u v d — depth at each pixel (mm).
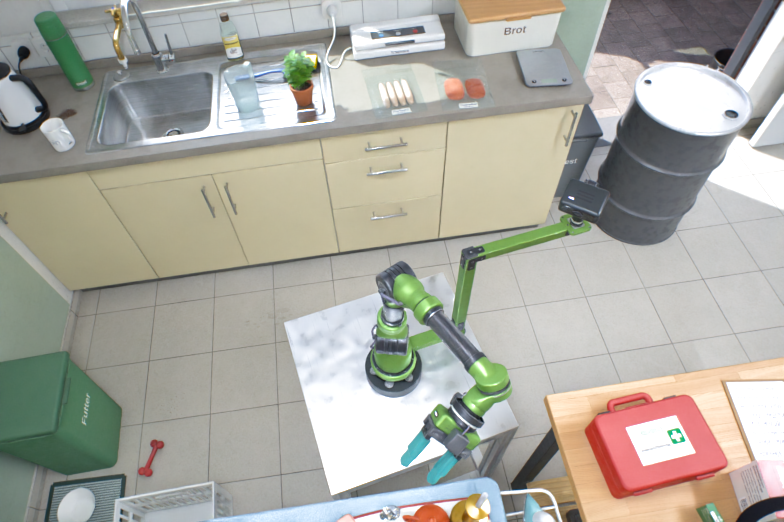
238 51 2183
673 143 2168
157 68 2185
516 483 1994
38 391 1852
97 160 1928
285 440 2234
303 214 2373
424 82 2074
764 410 1339
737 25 3698
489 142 2166
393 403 1560
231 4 2103
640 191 2429
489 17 2011
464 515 1178
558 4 2034
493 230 2762
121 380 2427
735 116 2154
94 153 1948
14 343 2130
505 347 2417
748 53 2850
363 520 1234
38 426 1780
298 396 2340
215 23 2179
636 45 3625
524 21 2048
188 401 2353
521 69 2062
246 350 2480
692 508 1227
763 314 2436
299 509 1257
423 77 2092
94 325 2599
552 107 2005
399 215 2400
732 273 2568
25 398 1840
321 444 1504
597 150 3080
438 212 2488
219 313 2600
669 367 2319
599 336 2421
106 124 2082
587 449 1315
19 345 2160
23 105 1979
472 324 2492
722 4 3851
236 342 2506
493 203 2488
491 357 2394
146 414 2329
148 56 2238
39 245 2300
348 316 1732
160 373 2437
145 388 2399
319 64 2174
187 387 2391
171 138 1968
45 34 1954
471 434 978
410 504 1248
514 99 1991
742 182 2888
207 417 2308
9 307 2130
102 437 2117
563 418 1362
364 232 2536
